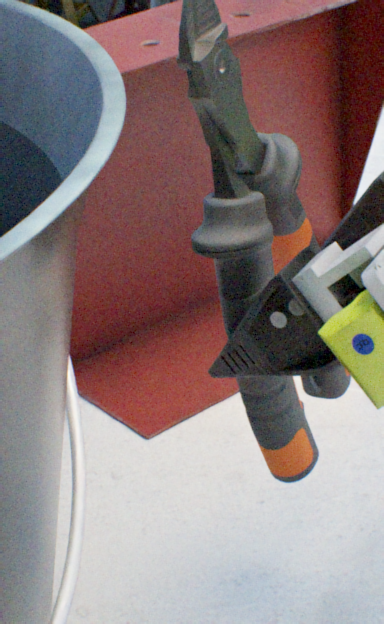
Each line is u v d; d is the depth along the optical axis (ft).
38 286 1.070
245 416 2.129
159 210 2.286
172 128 2.241
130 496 1.966
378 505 1.915
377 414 2.113
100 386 2.215
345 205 2.581
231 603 1.755
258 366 1.447
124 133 2.177
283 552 1.838
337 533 1.866
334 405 2.141
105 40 2.009
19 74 1.445
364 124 2.459
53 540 1.363
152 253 2.310
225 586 1.784
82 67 1.310
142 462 2.037
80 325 2.260
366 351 1.271
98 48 1.314
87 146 1.235
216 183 1.443
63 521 1.923
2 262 0.969
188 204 2.326
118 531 1.897
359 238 1.666
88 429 2.122
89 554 1.857
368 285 1.245
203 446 2.064
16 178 1.470
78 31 1.365
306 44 2.378
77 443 1.562
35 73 1.417
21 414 1.129
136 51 1.956
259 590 1.773
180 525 1.901
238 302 1.485
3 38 1.467
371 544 1.841
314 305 1.363
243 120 1.445
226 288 1.483
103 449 2.072
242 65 2.295
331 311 1.357
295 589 1.771
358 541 1.849
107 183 2.190
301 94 2.413
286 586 1.777
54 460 1.279
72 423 1.579
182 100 2.234
